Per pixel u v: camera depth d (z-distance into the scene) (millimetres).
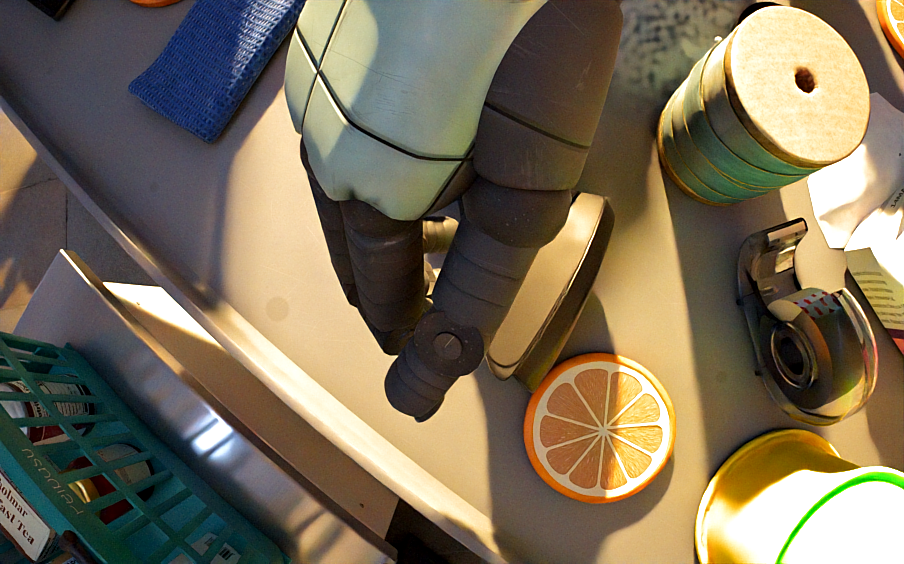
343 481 565
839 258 257
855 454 248
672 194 260
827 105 173
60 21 272
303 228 260
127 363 495
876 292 238
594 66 83
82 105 267
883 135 240
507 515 249
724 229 258
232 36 256
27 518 402
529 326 197
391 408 253
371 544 481
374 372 255
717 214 259
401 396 124
